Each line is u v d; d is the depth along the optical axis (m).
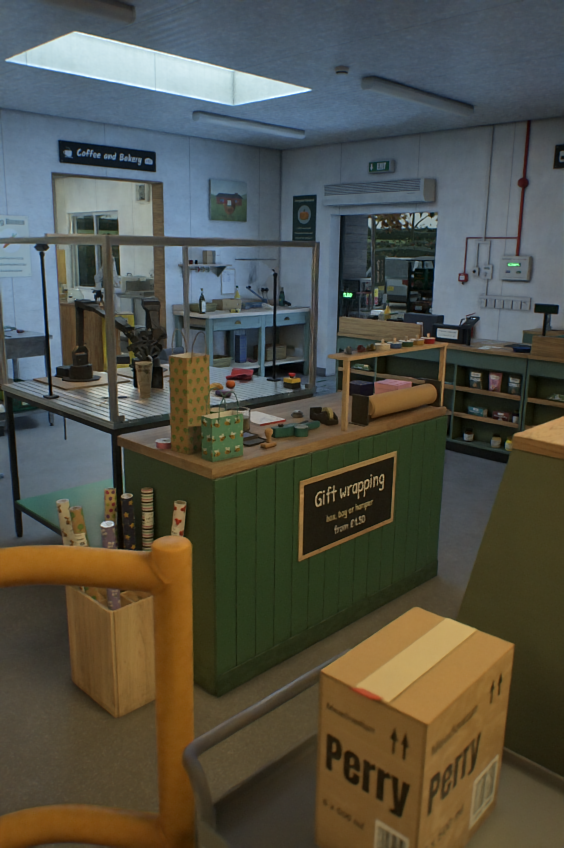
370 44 4.542
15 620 3.175
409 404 3.271
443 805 0.872
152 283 11.439
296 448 2.737
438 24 4.116
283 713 2.564
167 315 8.572
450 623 1.010
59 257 10.278
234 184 8.901
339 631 3.126
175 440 2.626
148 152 7.960
